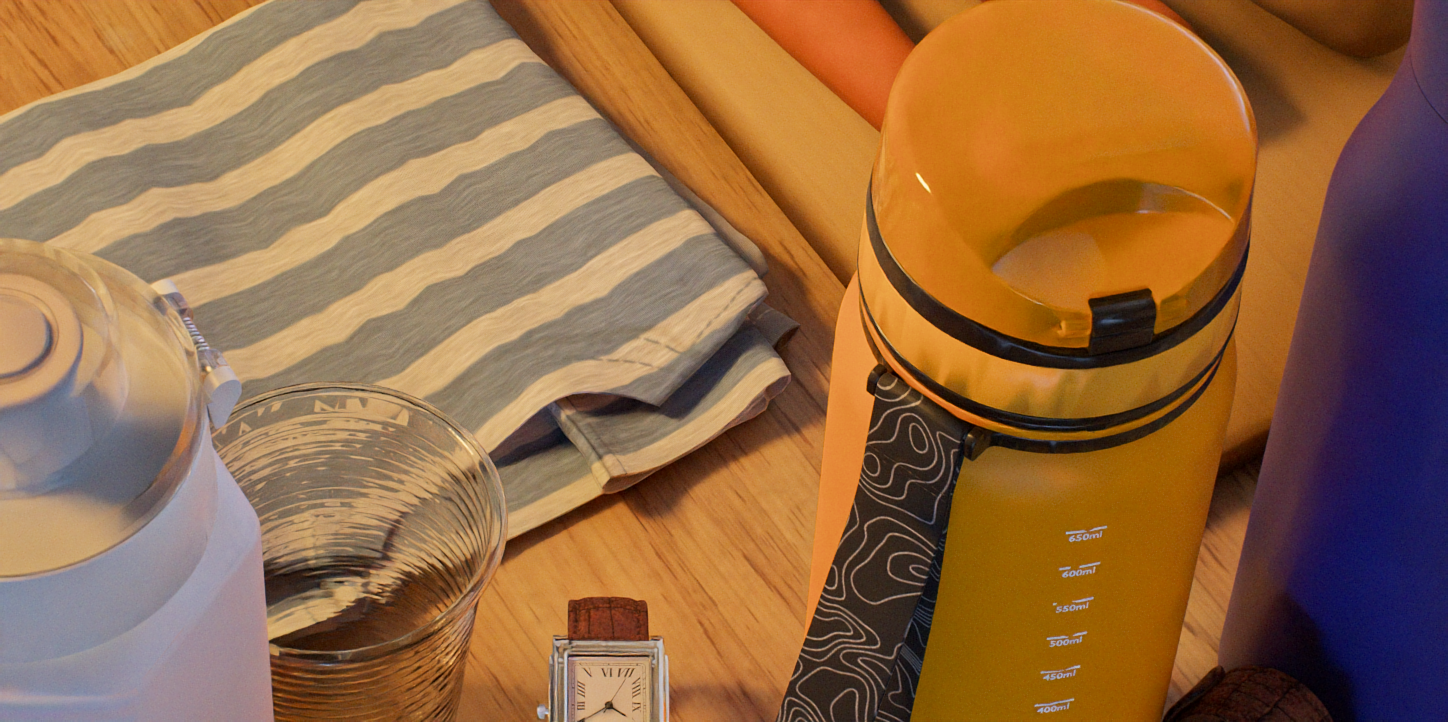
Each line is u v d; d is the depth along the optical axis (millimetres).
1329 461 855
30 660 705
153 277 982
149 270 983
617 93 1061
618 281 994
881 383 772
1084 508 779
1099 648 819
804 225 1026
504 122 1024
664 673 898
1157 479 782
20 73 1056
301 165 1015
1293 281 1007
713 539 972
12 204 993
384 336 986
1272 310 1001
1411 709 898
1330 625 887
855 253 1007
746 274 993
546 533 971
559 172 1014
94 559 692
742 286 991
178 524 706
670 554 969
